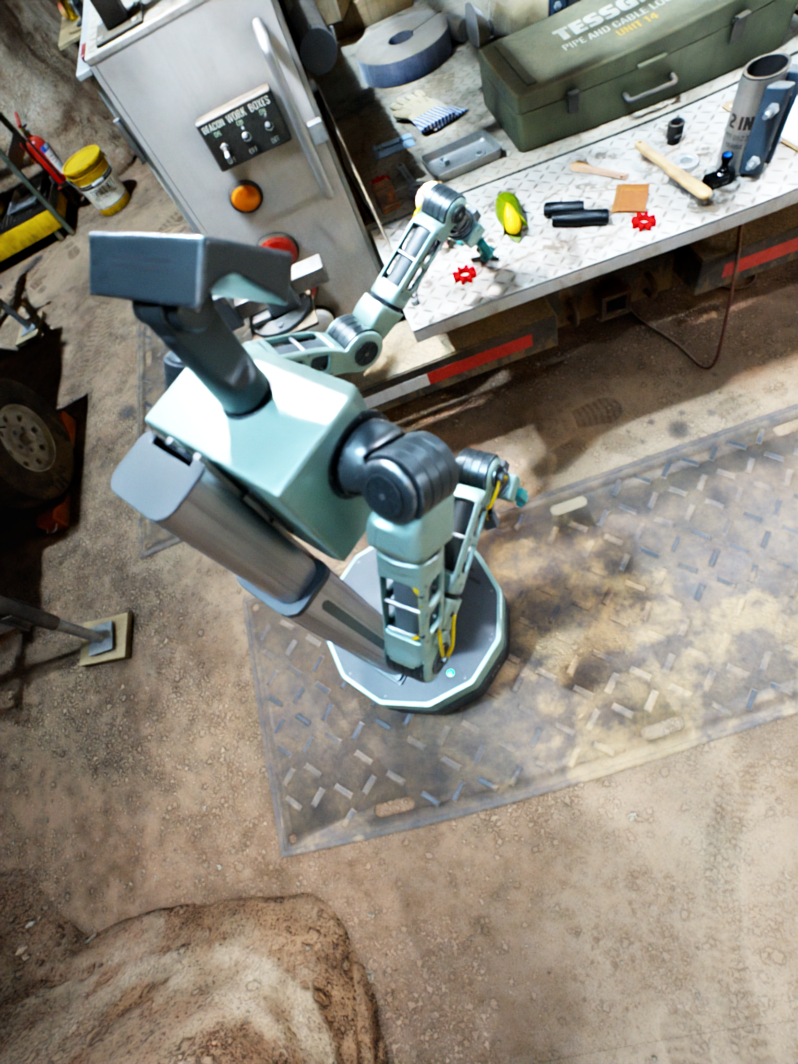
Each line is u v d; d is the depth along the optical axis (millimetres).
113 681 2054
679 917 1278
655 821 1382
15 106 3724
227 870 1643
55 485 2426
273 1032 1174
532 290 1164
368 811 1601
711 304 1981
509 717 1603
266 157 1118
